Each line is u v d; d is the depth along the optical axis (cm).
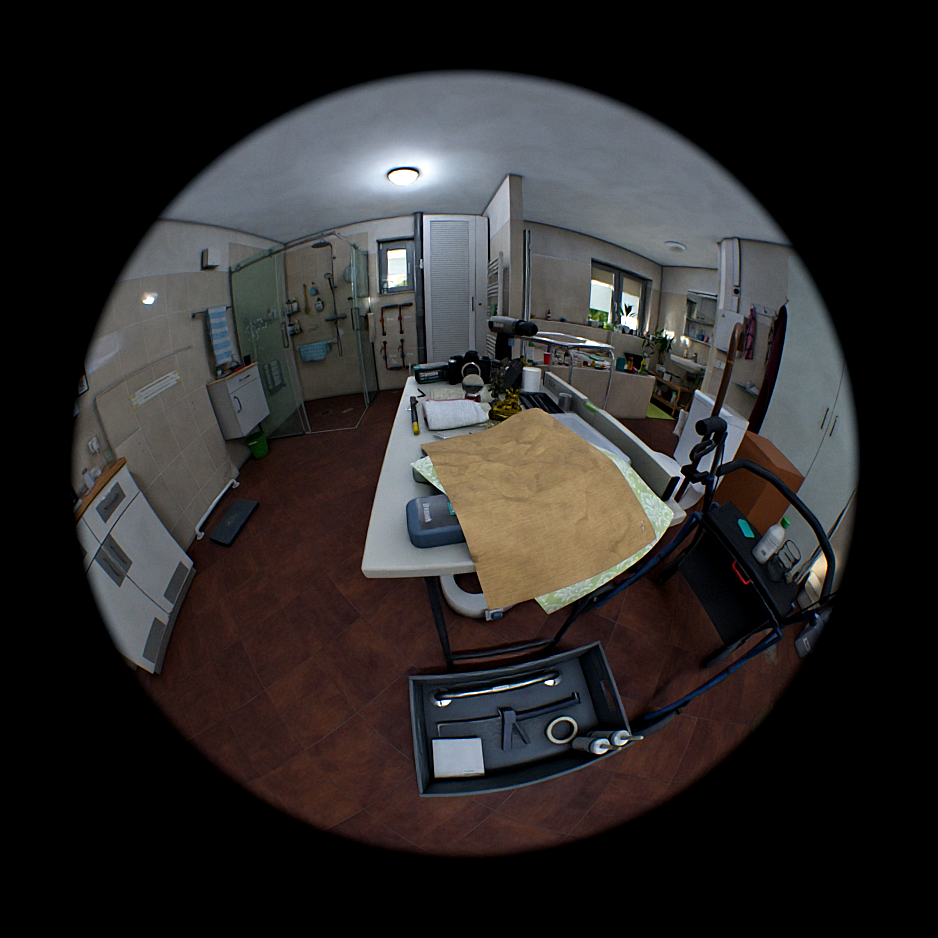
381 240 218.2
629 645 70.5
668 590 87.3
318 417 263.4
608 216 147.5
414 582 103.9
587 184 98.9
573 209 155.2
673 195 62.4
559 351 305.5
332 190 102.7
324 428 235.8
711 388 162.4
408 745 44.8
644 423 249.4
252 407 167.6
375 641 79.0
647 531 29.0
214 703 31.0
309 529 125.8
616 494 32.0
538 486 32.6
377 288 250.8
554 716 50.9
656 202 84.2
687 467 52.7
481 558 27.0
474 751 40.9
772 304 59.9
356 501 147.3
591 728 43.8
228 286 119.2
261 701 43.7
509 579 27.6
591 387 232.4
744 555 35.4
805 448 48.7
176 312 70.9
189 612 61.1
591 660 60.0
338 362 296.4
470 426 54.8
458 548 28.8
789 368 52.1
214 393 130.4
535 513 28.8
